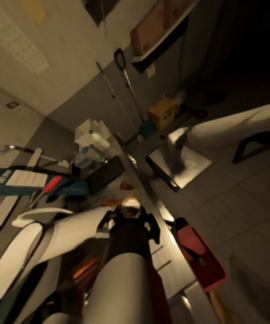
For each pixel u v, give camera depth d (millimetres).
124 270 78
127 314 61
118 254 92
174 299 301
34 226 314
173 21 905
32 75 855
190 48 1545
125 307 62
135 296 67
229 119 170
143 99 1489
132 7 886
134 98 1335
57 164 756
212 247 827
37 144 732
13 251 294
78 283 227
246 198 888
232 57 1877
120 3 846
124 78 1166
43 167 647
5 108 742
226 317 614
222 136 174
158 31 875
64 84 961
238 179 973
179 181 597
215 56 1696
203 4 1311
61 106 1060
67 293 202
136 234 117
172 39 1165
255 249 756
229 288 729
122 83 1191
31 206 380
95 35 868
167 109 1413
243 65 1731
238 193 922
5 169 384
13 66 802
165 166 694
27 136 713
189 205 1026
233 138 168
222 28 1510
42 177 463
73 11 771
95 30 854
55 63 862
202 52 1699
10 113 743
